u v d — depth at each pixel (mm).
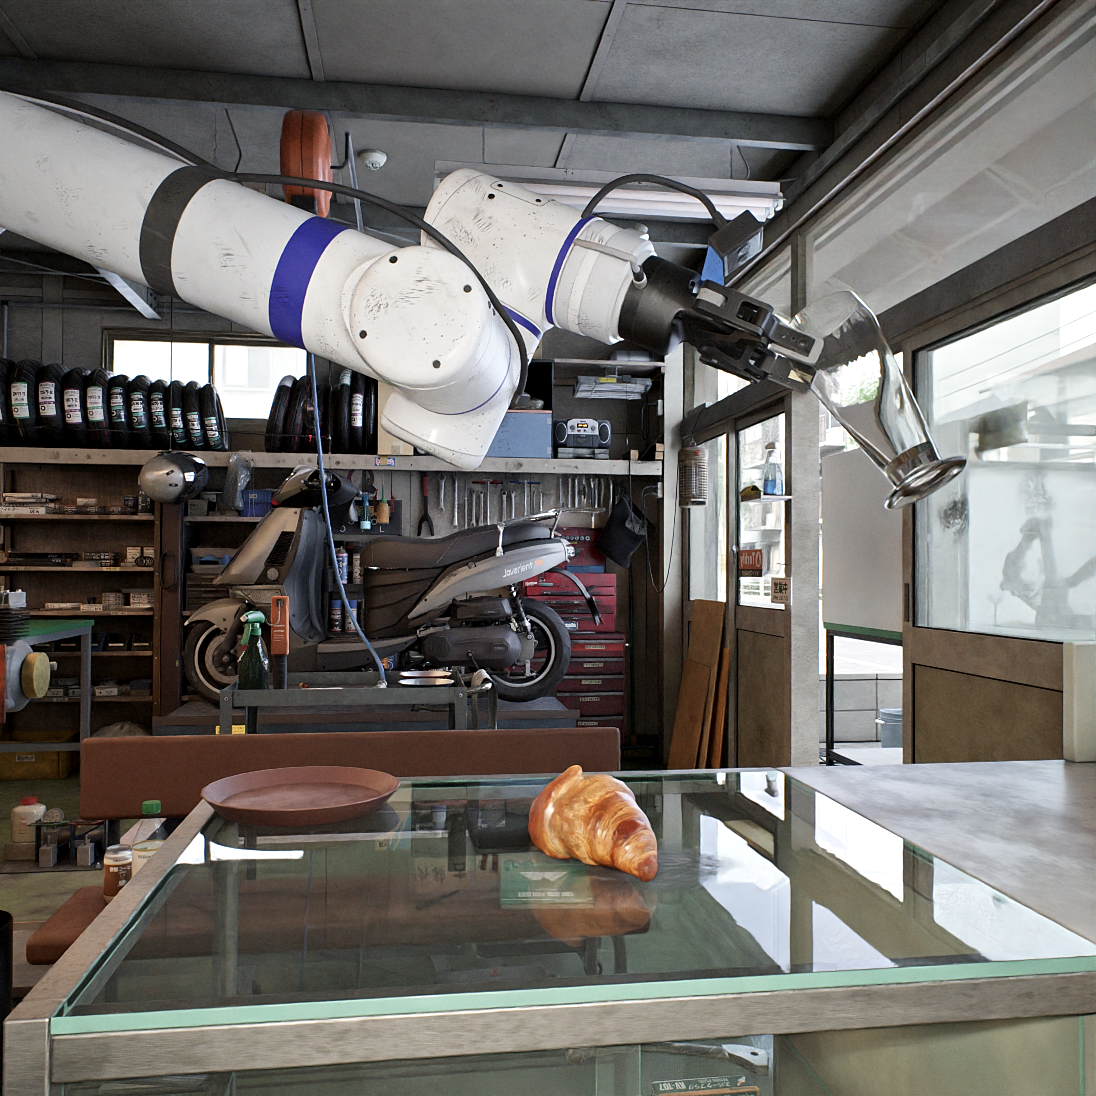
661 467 5398
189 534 5194
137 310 5393
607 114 3392
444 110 3309
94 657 5355
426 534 5640
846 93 3328
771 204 3447
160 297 5436
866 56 3088
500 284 820
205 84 3196
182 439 5094
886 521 4090
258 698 2354
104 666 5362
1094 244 2170
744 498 4058
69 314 5370
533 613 4323
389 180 4092
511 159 3876
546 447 5309
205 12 2861
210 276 702
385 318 672
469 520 5677
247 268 692
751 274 4473
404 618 4223
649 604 5825
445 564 4208
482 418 838
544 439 5308
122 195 699
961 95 2769
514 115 3344
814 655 3899
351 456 5152
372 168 3835
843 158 3436
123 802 1984
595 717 5277
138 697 5005
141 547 5288
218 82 3202
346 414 5104
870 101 3250
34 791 4699
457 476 5644
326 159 3047
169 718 3899
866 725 6168
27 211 719
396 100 3286
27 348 5335
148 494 4769
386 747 2068
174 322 5450
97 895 1914
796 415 3901
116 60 3134
